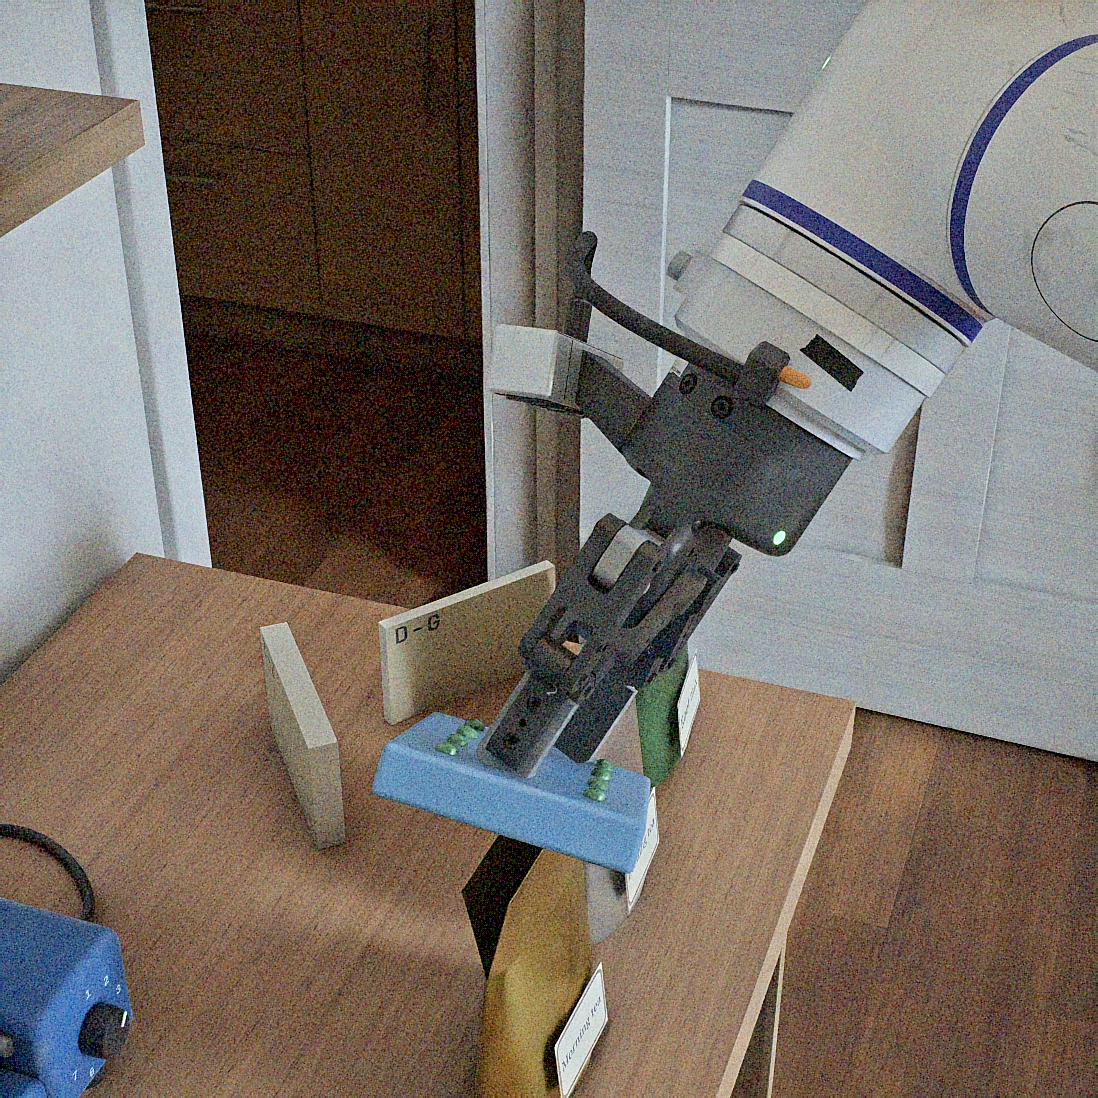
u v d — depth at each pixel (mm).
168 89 3139
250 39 3035
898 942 2089
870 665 2409
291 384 3271
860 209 612
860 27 632
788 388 623
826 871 2190
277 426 3138
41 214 1154
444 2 2882
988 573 2287
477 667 1163
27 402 1177
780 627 2433
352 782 1096
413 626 1114
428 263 3140
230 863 1035
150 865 1033
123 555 1330
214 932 988
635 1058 913
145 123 1225
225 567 2759
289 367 3329
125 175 1220
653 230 2204
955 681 2372
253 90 3083
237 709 1157
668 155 2160
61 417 1218
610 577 618
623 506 2428
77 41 1156
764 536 649
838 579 2360
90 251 1215
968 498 2229
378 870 1030
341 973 963
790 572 2382
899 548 2317
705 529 653
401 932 988
